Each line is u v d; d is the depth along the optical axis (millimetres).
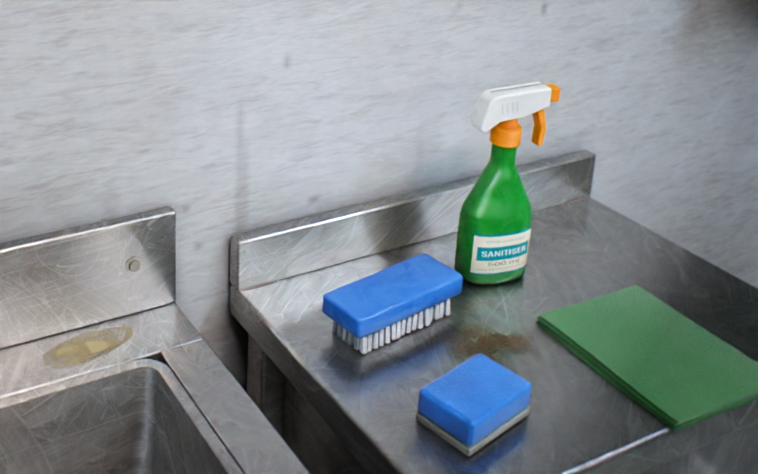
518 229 1053
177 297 1050
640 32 1264
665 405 870
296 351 953
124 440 933
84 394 907
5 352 945
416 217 1143
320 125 1069
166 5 938
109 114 945
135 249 985
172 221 996
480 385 853
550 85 1038
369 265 1107
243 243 1037
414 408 875
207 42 971
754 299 1049
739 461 958
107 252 971
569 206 1250
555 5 1179
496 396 839
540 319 999
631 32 1256
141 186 986
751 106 1425
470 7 1117
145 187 989
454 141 1170
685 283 1078
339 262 1109
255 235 1048
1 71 882
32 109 907
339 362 937
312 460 1042
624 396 894
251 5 982
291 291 1054
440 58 1119
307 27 1021
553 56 1204
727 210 1478
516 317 1013
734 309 1031
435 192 1151
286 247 1066
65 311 969
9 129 902
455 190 1160
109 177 966
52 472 904
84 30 907
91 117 937
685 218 1434
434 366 933
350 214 1097
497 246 1052
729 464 950
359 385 904
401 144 1132
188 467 863
